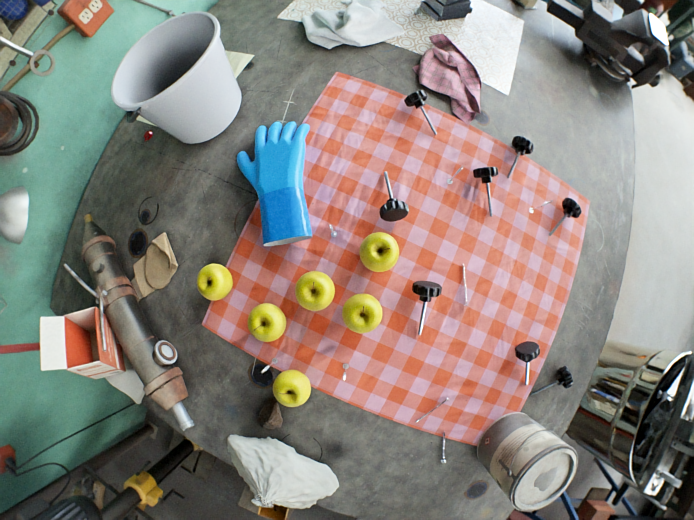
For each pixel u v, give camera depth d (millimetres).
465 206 599
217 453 546
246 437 551
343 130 623
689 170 1581
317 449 547
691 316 1421
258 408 560
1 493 391
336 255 593
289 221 540
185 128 532
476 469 530
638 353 688
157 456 1414
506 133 619
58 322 396
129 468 1393
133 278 592
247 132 630
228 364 572
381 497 528
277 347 574
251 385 566
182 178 622
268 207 550
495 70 642
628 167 608
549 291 574
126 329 486
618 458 541
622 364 710
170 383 490
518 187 602
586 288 573
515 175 606
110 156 640
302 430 553
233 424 555
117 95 403
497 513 507
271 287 588
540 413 541
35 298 547
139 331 504
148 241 607
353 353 570
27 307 518
